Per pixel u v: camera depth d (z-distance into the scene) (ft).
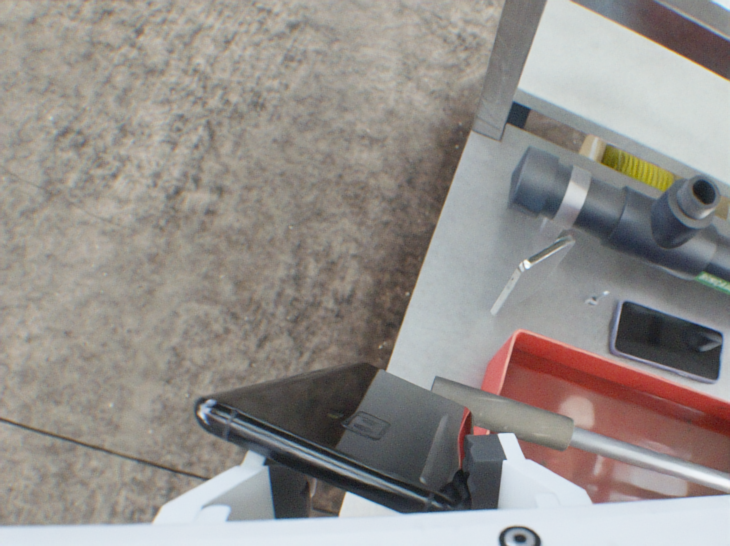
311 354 4.455
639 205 1.789
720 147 2.369
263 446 0.357
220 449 4.104
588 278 2.099
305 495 0.399
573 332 2.034
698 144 2.330
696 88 2.398
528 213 1.820
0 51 4.056
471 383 1.875
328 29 5.058
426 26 5.406
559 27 2.223
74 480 3.737
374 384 0.690
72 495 3.715
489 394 1.157
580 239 2.121
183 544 0.249
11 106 4.020
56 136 4.103
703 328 2.172
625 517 0.324
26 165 3.990
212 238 4.372
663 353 2.095
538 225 2.075
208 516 0.306
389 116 5.081
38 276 3.892
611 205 1.786
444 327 1.883
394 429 0.507
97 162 4.178
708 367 2.141
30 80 4.102
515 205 1.786
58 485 3.695
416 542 0.277
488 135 2.076
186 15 4.638
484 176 2.044
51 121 4.108
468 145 2.049
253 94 4.705
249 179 4.557
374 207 4.864
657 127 2.276
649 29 1.448
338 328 4.564
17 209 3.917
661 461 1.258
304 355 4.436
